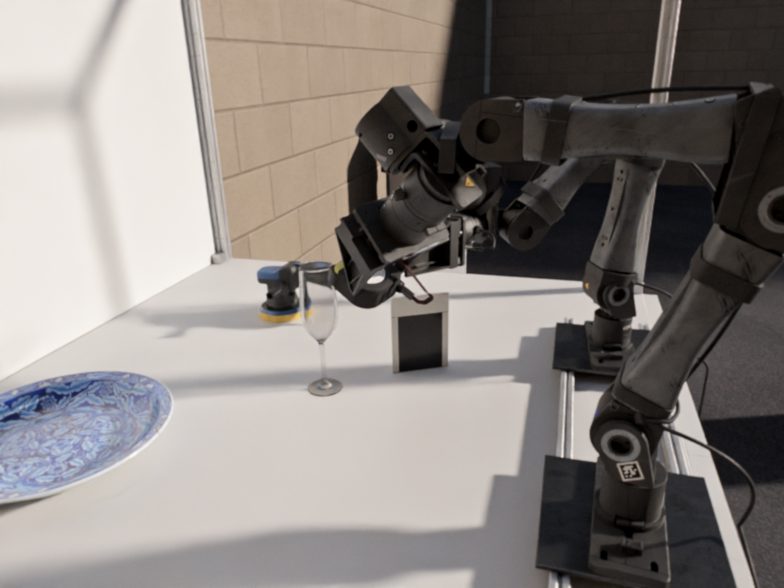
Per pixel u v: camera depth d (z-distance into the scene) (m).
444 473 0.778
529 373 1.024
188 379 1.035
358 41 2.897
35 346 1.111
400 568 0.632
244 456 0.824
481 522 0.693
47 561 0.652
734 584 0.569
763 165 0.457
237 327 1.240
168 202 1.452
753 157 0.454
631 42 6.400
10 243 1.043
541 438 0.846
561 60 6.653
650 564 0.586
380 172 3.402
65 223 1.156
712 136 0.473
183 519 0.710
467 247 0.908
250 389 0.997
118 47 1.252
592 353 1.009
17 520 0.714
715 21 6.120
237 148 1.924
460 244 0.848
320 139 2.554
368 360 1.085
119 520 0.710
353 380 1.017
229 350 1.138
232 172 1.907
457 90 5.418
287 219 2.312
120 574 0.633
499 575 0.620
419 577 0.620
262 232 2.128
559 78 6.725
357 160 3.019
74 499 0.748
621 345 1.017
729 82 6.279
